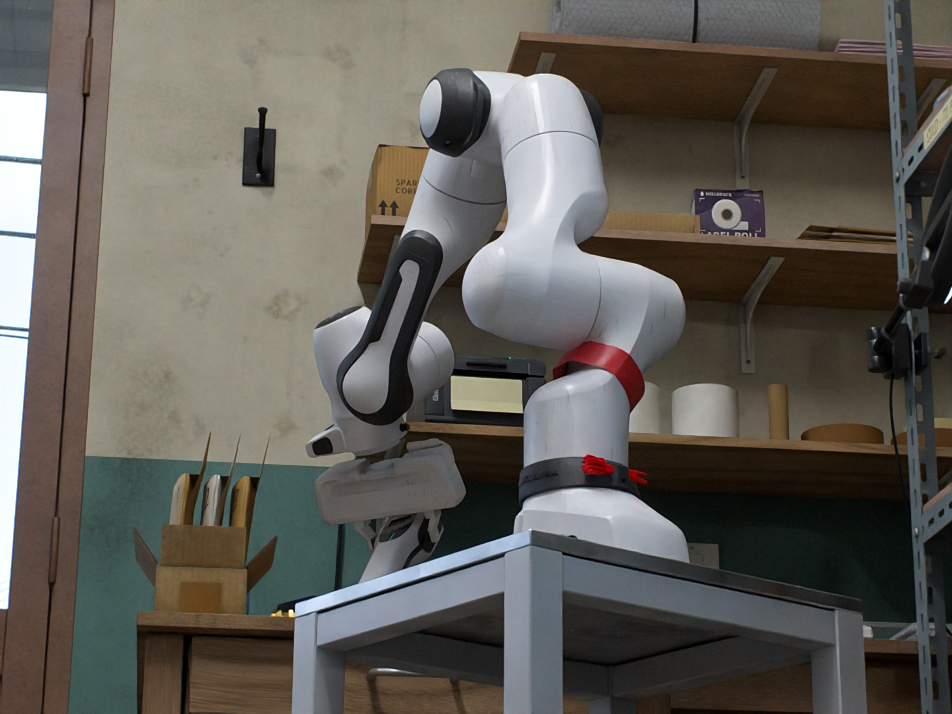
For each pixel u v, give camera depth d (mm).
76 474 3618
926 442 2898
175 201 3784
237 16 3905
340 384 2988
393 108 3887
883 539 3750
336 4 3936
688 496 3732
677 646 2620
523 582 2215
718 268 3707
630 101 3885
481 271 2536
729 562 3705
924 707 2778
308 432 3687
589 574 2257
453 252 2928
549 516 2459
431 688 2898
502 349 3773
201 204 3788
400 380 2960
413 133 3877
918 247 2984
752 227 3708
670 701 2933
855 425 3600
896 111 3015
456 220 2921
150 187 3787
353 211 3818
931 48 3796
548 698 2184
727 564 3703
